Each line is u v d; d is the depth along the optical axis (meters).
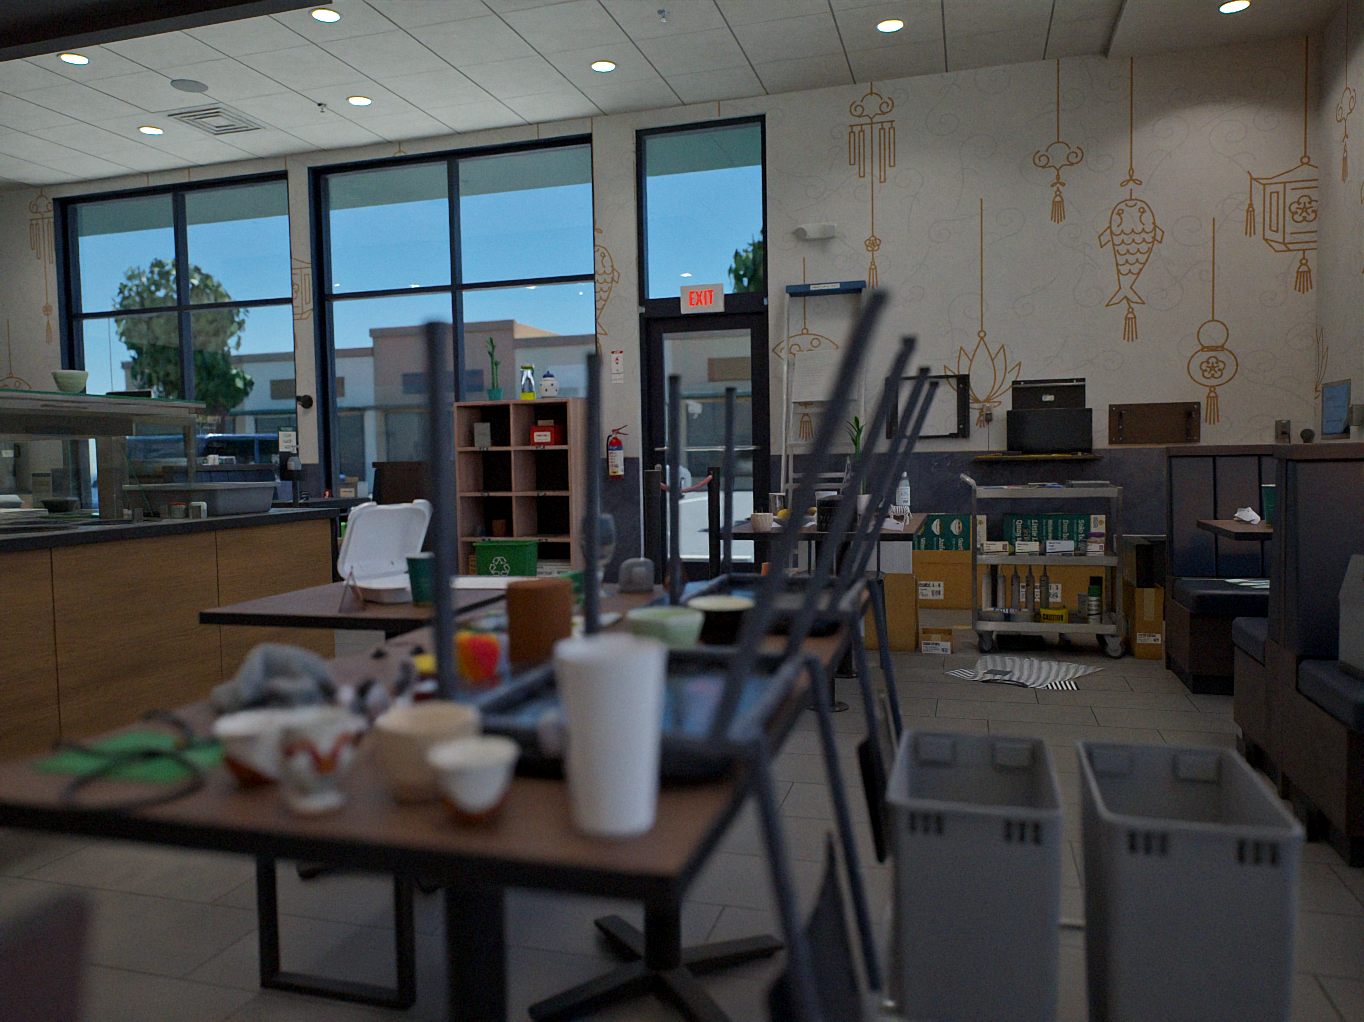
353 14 5.616
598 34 5.945
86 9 4.799
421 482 7.207
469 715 0.947
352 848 0.821
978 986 1.300
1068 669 4.756
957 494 6.769
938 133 6.685
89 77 6.450
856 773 3.295
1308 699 2.743
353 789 0.937
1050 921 1.268
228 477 7.820
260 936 2.013
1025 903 1.274
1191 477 4.597
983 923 1.291
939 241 6.722
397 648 1.638
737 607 1.576
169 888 2.504
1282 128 6.100
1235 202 6.196
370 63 6.312
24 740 2.985
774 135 7.005
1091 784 1.360
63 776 0.994
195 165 8.389
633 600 2.117
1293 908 1.187
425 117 7.325
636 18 5.738
